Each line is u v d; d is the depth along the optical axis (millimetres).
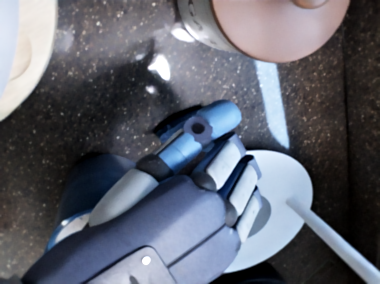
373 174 328
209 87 275
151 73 255
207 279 120
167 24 242
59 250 108
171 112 276
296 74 294
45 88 237
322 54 292
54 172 270
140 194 119
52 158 264
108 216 114
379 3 231
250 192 145
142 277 105
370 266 238
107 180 224
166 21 240
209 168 126
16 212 277
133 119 269
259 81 286
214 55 263
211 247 118
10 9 106
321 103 317
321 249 433
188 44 253
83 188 216
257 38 170
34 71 214
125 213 113
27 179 266
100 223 114
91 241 106
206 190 118
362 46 268
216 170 128
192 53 257
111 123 265
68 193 222
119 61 244
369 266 238
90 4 220
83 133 262
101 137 268
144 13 233
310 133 331
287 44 177
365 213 373
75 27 224
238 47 172
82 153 270
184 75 264
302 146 336
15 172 260
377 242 371
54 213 288
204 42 241
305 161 347
